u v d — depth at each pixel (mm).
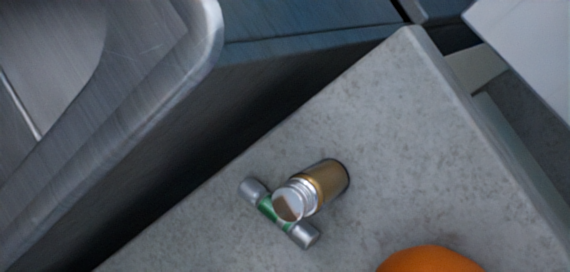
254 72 257
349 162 284
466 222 258
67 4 476
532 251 245
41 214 295
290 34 281
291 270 320
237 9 255
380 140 272
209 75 222
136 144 253
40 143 284
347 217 292
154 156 294
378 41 370
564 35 234
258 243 329
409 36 253
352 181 286
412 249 249
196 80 220
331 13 333
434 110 254
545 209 251
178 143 299
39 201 294
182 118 257
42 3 493
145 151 273
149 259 386
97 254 522
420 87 255
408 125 263
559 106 241
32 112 538
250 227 330
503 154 251
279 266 325
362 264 294
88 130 261
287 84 325
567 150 725
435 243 269
